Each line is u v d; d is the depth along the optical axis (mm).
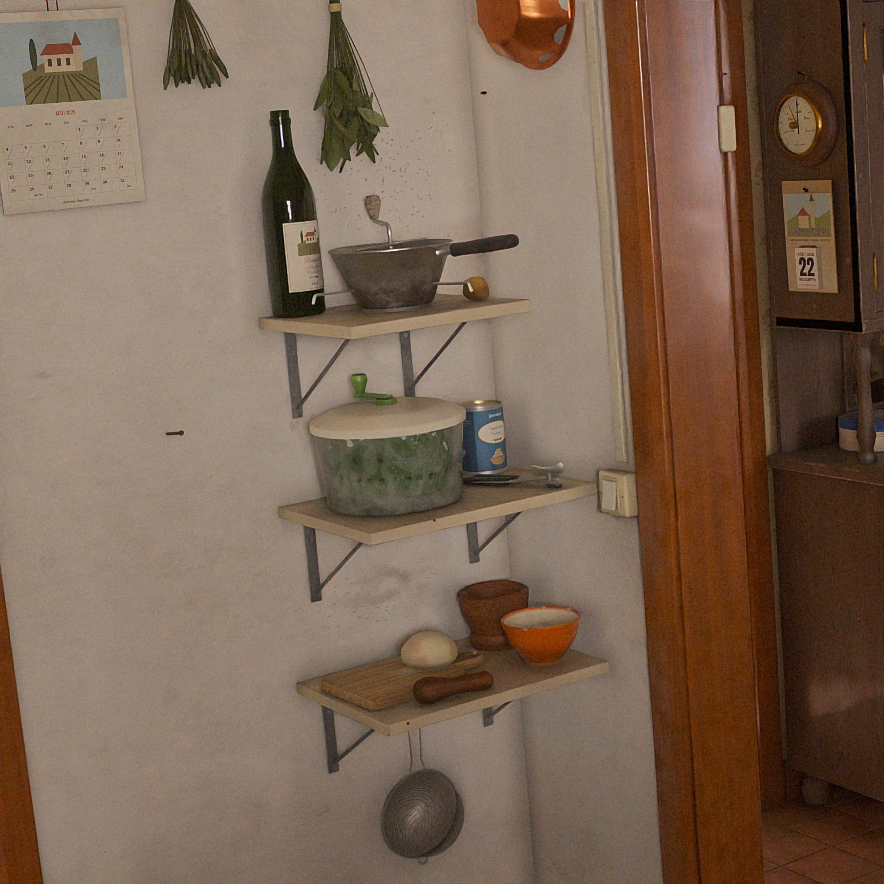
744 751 2672
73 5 2455
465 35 2802
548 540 2843
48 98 2441
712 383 2564
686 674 2599
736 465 2605
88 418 2528
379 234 2755
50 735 2545
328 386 2733
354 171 2720
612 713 2773
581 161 2607
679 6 2462
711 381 2562
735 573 2626
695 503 2570
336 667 2792
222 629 2677
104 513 2556
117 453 2557
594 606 2766
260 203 2640
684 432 2545
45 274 2472
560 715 2897
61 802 2565
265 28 2615
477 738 2954
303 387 2710
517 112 2721
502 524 2937
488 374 2892
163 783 2650
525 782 3017
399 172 2763
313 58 2663
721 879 2674
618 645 2729
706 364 2554
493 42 2621
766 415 4338
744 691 2660
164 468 2599
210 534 2650
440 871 2941
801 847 4219
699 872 2652
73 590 2542
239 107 2605
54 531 2518
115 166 2504
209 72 2537
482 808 2974
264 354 2669
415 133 2771
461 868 2963
